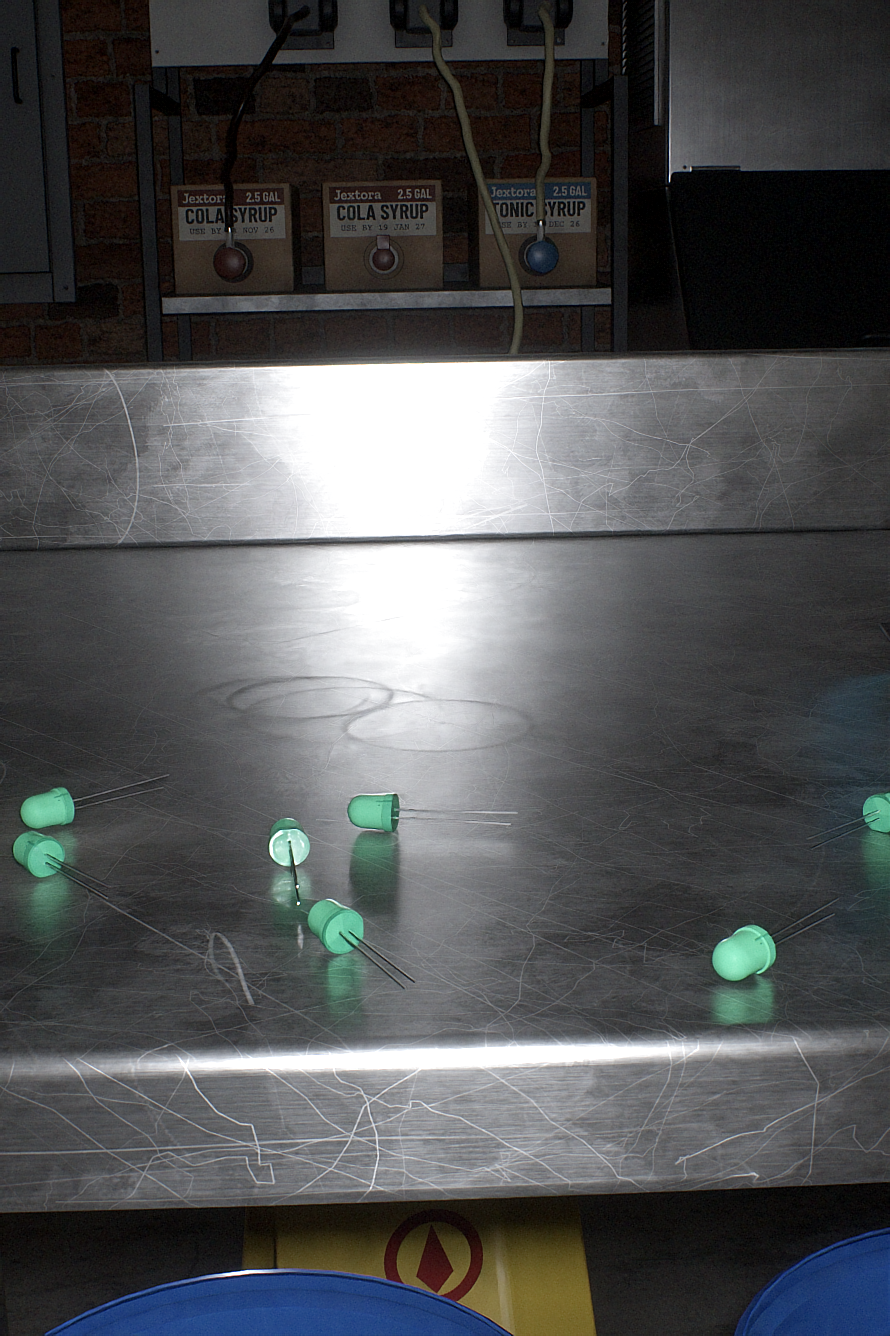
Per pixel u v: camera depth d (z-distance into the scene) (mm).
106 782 576
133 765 594
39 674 717
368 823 523
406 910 465
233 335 3521
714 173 2855
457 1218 1361
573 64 3419
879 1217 1977
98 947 444
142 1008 409
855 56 2849
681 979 419
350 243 3011
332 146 3441
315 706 662
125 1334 848
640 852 504
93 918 463
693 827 523
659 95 2921
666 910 461
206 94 3410
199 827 532
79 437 977
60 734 632
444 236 3489
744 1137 396
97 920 462
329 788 566
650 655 729
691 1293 1845
